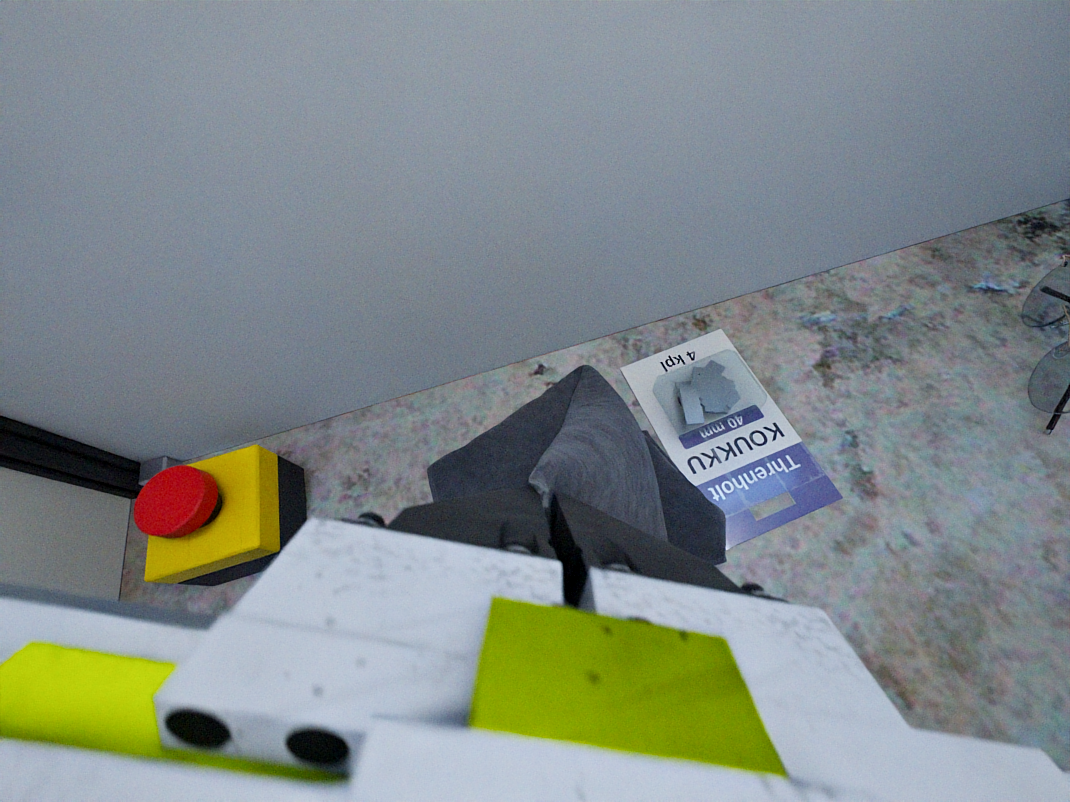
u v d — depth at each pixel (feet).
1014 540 0.876
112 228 0.576
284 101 0.508
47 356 0.720
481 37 0.509
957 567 0.865
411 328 0.915
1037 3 0.673
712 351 1.111
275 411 1.034
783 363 1.085
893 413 1.008
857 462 0.968
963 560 0.869
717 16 0.561
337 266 0.728
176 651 0.185
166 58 0.448
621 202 0.781
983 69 0.753
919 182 0.972
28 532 0.844
